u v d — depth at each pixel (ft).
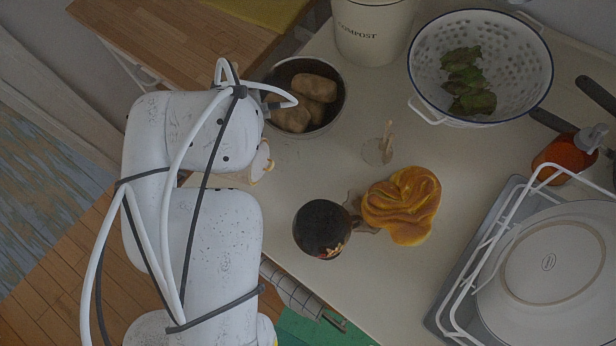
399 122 2.724
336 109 2.739
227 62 1.208
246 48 3.252
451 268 2.336
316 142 2.738
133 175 1.088
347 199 2.561
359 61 2.870
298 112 2.544
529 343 1.722
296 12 3.305
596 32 2.352
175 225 1.086
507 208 2.413
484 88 2.652
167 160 1.178
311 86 2.633
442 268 2.342
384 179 2.585
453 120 2.313
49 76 3.905
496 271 2.022
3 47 3.443
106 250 5.813
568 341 1.600
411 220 2.314
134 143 1.122
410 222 2.320
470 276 2.106
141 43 3.397
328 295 2.357
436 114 2.378
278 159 2.722
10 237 6.062
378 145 2.649
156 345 1.360
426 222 2.318
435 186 2.387
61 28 3.841
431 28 2.534
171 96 1.170
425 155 2.615
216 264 1.083
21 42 3.618
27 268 5.845
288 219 2.557
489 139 2.607
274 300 5.289
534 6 2.468
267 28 3.298
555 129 2.428
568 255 1.809
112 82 4.673
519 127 2.614
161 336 1.373
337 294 2.353
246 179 2.452
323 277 2.398
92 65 4.335
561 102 2.647
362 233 2.471
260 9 3.362
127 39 3.432
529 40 2.434
